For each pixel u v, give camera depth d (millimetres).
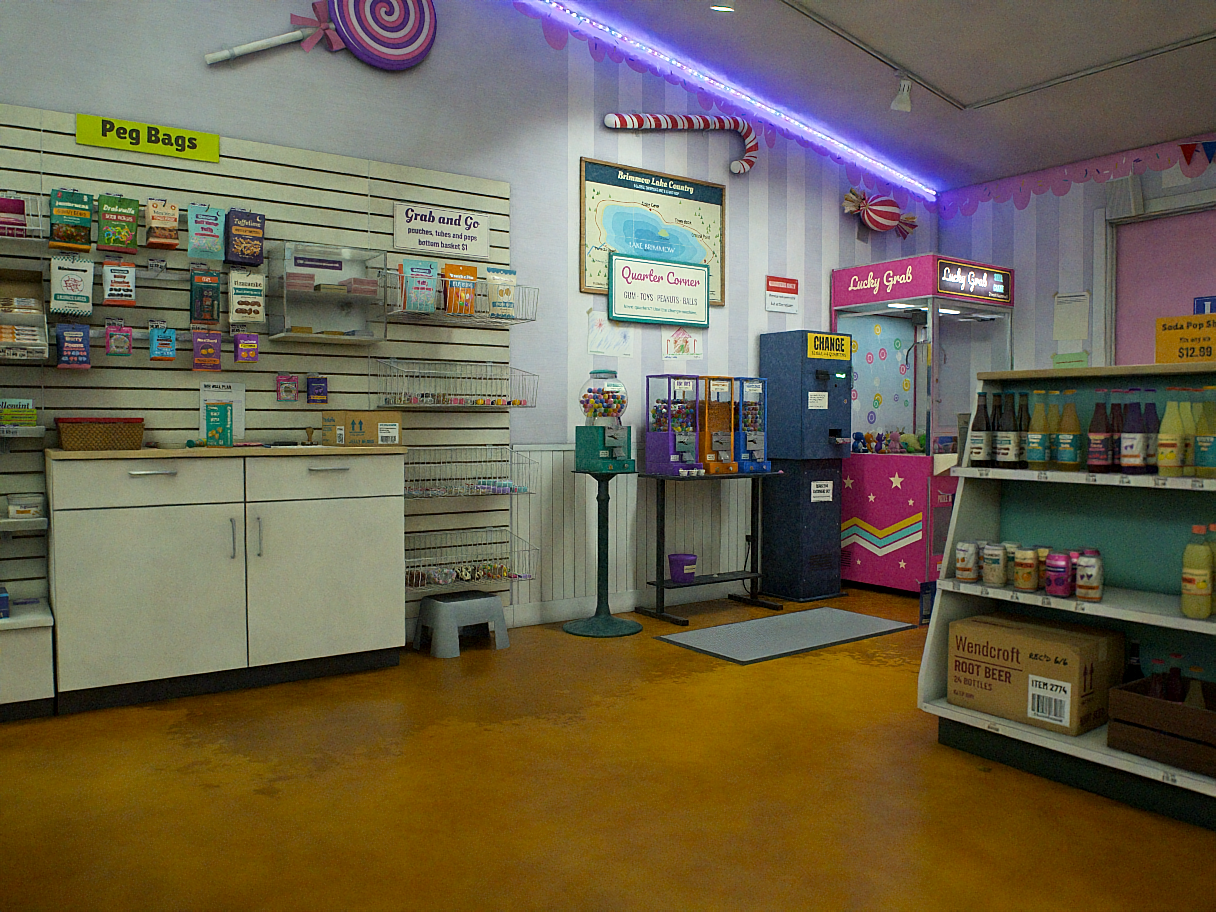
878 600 5039
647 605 4801
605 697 3250
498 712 3074
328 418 3618
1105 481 2397
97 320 3300
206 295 3338
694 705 3158
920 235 6014
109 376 3330
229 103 3551
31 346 2869
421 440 4044
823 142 5461
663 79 4763
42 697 2891
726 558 5114
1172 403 2291
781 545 5103
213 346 3373
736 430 4799
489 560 4270
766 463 4803
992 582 2634
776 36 4415
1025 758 2530
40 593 3223
